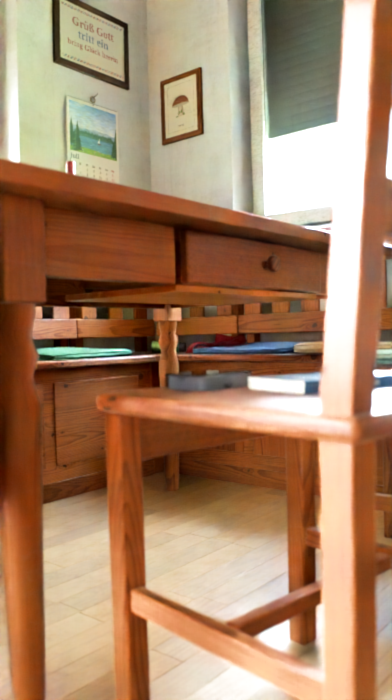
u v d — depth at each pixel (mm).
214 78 2838
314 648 1022
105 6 2879
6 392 829
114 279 996
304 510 1023
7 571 839
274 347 2099
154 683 931
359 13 501
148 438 826
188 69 2933
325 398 544
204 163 2895
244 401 656
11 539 833
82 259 945
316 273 1454
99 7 2850
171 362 2090
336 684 545
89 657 1013
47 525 1752
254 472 2144
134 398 749
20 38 2522
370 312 528
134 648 799
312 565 1038
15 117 2531
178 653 1020
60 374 2038
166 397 721
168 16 2999
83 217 946
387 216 541
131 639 796
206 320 2790
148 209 951
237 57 2831
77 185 838
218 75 2823
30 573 841
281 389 743
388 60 509
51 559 1478
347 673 536
